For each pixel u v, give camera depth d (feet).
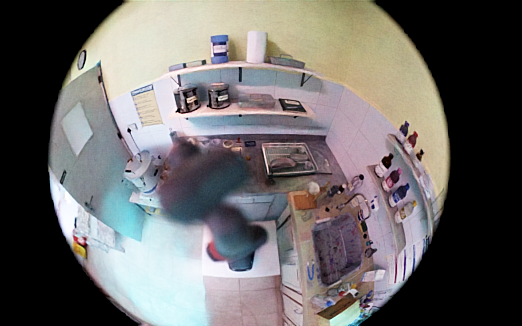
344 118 3.160
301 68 2.166
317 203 2.641
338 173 3.315
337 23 1.428
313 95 3.185
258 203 3.347
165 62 2.233
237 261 1.828
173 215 0.653
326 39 1.928
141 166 2.997
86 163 1.617
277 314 2.035
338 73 2.617
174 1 0.893
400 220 0.909
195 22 1.613
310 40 2.045
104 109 2.312
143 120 3.292
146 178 3.139
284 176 3.220
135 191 3.819
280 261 3.507
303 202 2.630
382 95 1.568
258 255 2.158
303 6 1.280
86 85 0.990
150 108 3.057
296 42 2.140
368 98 2.058
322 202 2.650
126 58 1.669
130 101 2.699
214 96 2.514
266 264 2.012
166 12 1.108
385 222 1.454
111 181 2.853
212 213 0.784
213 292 2.799
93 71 1.040
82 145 1.436
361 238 1.850
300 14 1.504
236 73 2.746
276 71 2.734
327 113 3.599
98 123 2.123
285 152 3.831
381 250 1.222
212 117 3.597
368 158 2.322
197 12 1.395
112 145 3.021
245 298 2.705
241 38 2.110
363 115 2.354
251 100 2.726
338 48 2.042
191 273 3.267
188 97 2.463
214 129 3.899
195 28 1.743
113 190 2.888
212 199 0.778
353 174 2.893
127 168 2.905
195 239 4.348
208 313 1.965
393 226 0.986
